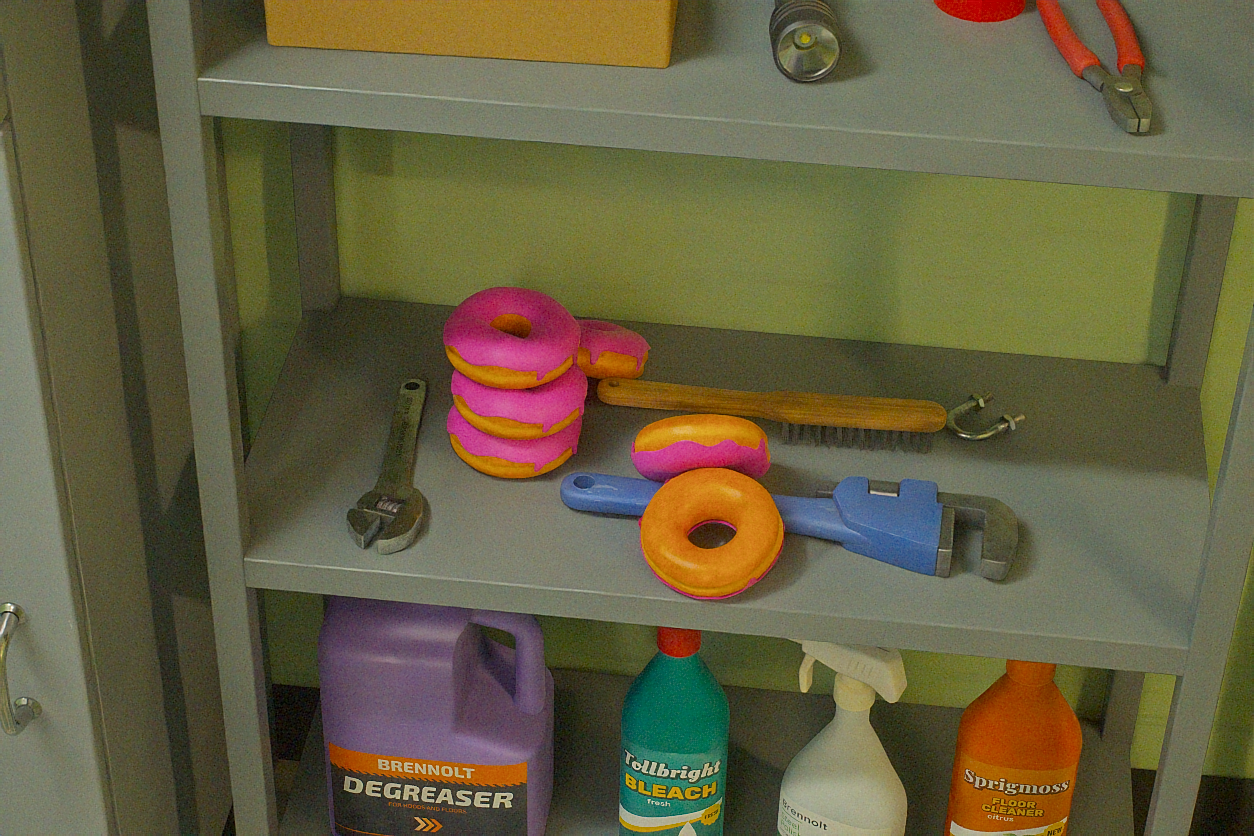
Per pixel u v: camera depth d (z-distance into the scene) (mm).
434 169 2029
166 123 1617
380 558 1843
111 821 1888
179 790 2077
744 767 2239
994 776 2048
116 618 1847
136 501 1873
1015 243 2005
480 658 2121
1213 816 2352
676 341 2064
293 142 1991
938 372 2037
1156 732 2303
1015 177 1568
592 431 1967
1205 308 1982
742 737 2268
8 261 1571
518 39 1611
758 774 2232
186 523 2024
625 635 2309
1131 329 2041
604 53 1612
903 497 1862
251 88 1596
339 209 2063
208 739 2162
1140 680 2224
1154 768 2330
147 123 1814
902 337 2073
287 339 2150
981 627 1796
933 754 2256
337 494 1900
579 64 1619
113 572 1829
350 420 1973
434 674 2009
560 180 2021
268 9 1614
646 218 2033
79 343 1699
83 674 1785
